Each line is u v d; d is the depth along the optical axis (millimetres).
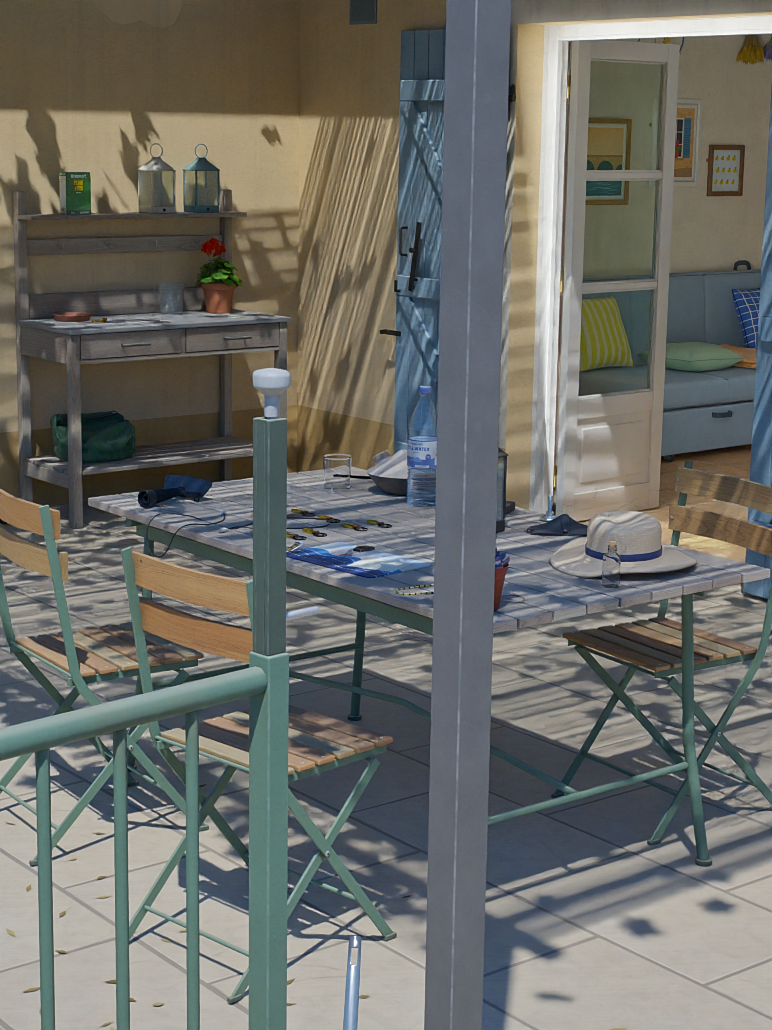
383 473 5079
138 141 8572
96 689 5836
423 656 6259
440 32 8134
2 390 8353
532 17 7760
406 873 4437
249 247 9043
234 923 4142
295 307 9269
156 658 4557
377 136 8643
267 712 2142
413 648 6353
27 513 4387
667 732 5507
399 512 4892
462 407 2472
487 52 2389
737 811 4876
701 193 11148
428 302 8397
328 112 8912
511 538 4604
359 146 8755
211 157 8827
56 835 4460
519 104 7910
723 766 5220
